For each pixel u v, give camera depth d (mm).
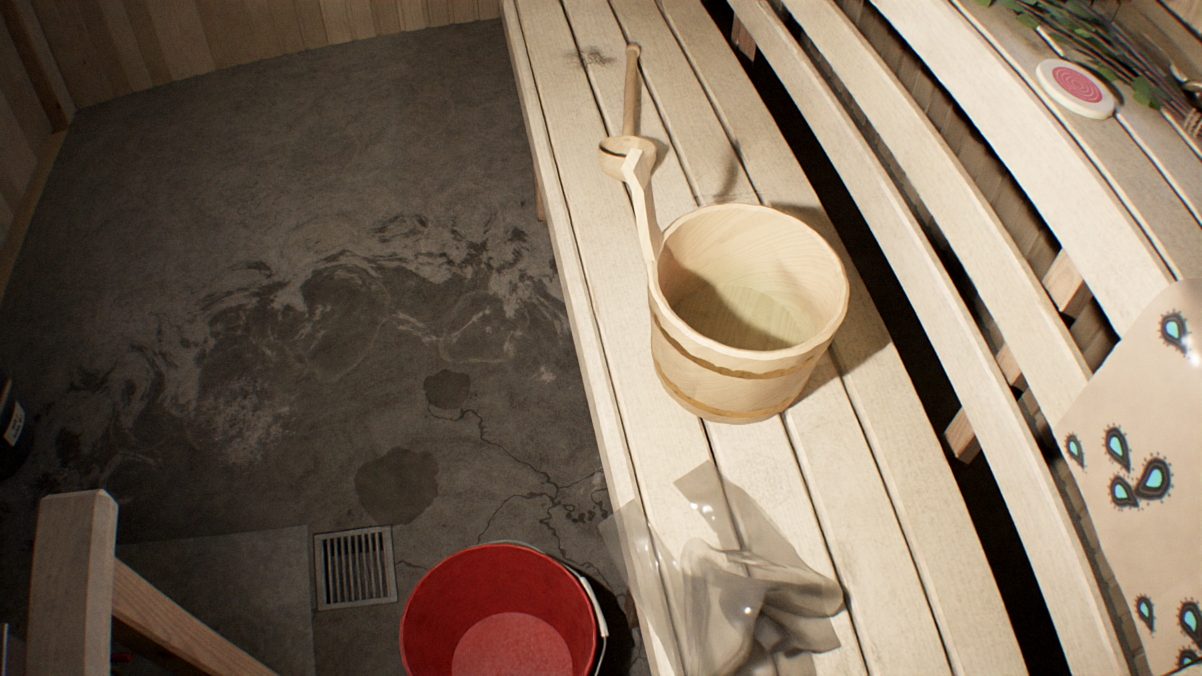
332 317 1717
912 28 868
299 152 2072
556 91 1399
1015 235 1532
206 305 1739
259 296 1755
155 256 1841
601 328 1076
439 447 1524
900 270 1034
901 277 1035
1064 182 655
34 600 396
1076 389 686
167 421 1543
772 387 898
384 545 1397
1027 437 795
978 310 1730
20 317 1720
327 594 1411
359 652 1269
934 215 920
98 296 1761
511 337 1686
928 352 1666
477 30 2440
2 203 1853
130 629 468
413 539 1405
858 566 863
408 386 1609
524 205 1928
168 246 1862
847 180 1149
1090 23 730
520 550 1151
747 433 974
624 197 1226
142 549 1358
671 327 870
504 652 1277
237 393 1591
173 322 1708
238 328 1698
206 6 2160
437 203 1935
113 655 838
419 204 1933
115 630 467
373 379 1618
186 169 2050
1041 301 735
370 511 1436
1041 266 1456
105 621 406
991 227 803
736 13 1465
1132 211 596
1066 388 703
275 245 1855
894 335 1694
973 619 814
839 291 896
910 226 993
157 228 1904
